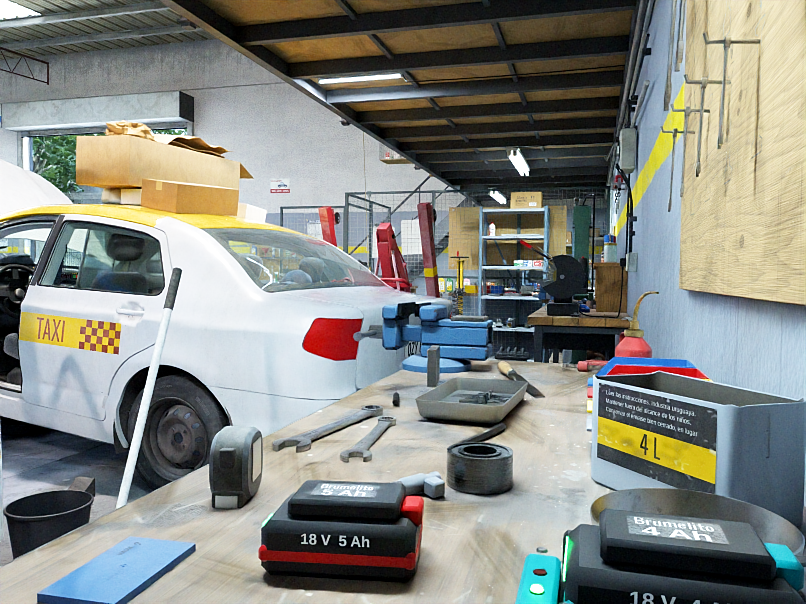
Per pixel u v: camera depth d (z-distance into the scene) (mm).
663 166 2100
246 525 582
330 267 4600
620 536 351
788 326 741
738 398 659
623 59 3863
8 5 10564
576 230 5500
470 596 458
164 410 3253
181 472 3210
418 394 1230
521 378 1367
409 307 1597
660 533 355
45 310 3433
